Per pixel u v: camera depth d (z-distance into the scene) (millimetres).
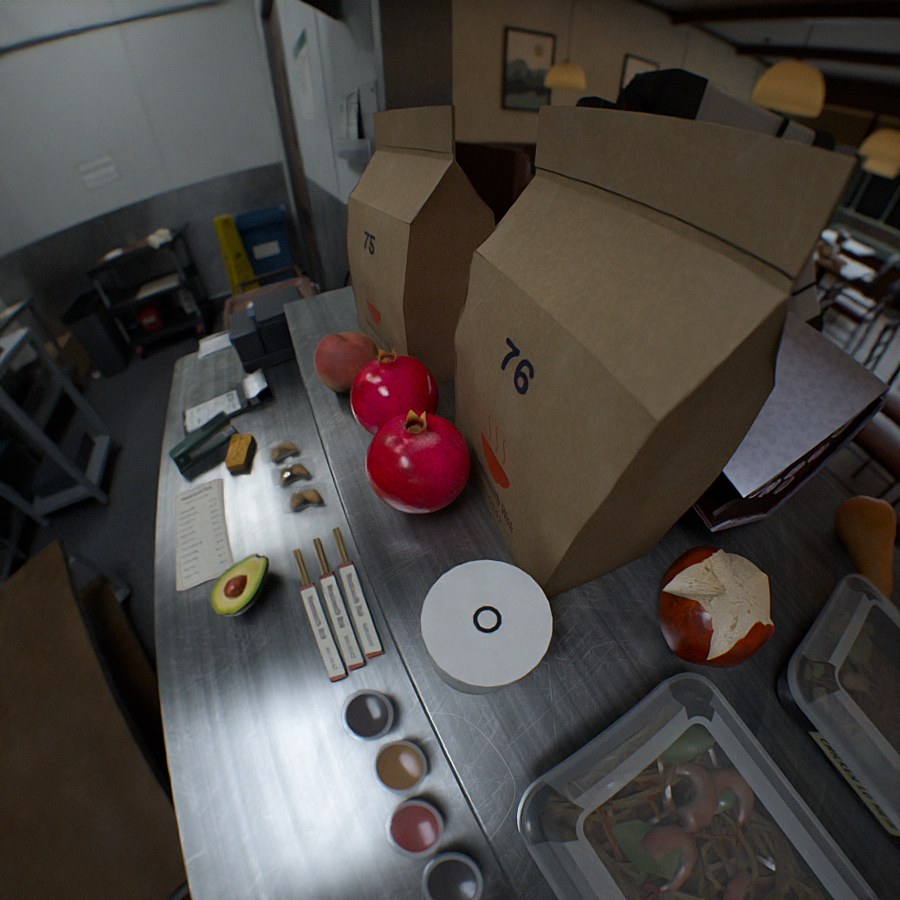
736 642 201
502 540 328
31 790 484
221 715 381
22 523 1342
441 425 313
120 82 1466
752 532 316
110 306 2128
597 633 267
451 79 478
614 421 157
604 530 212
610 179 162
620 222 163
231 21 1509
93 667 715
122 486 1676
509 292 224
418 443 297
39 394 1810
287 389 817
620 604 282
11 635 730
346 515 350
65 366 2120
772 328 116
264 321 786
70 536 1451
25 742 552
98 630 1020
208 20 1448
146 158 1878
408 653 263
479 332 269
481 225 347
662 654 250
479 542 328
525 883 152
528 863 161
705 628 213
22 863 382
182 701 386
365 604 489
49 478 1400
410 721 391
